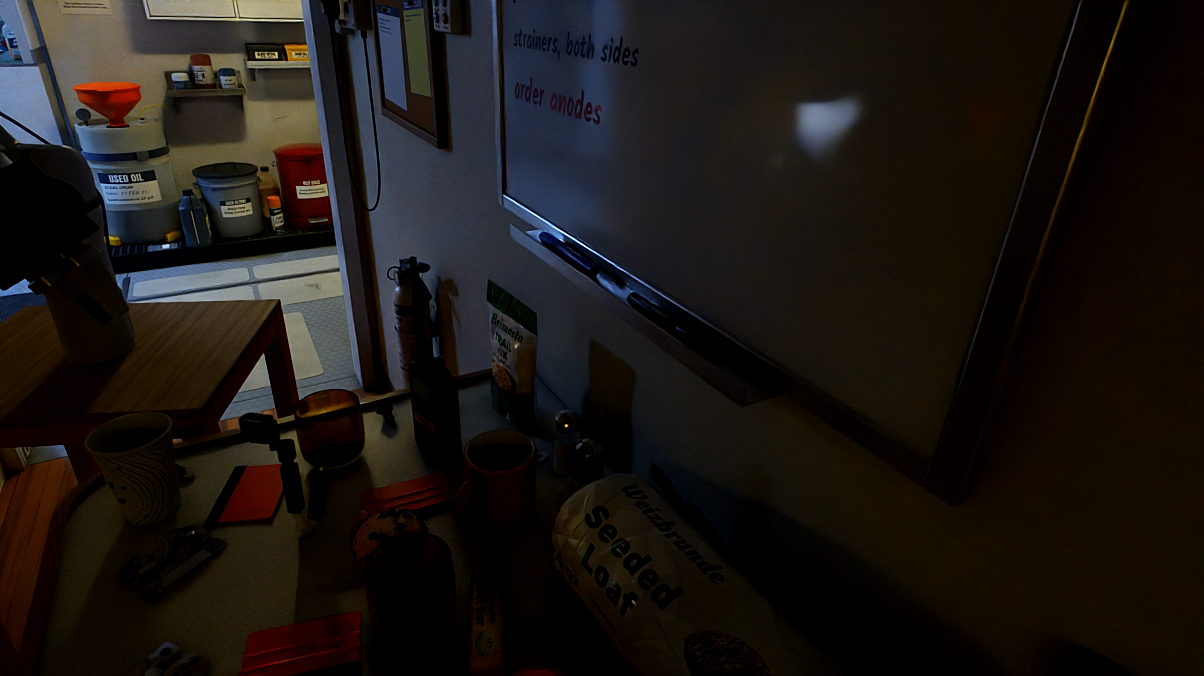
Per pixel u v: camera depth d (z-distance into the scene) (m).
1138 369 0.335
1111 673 0.364
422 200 1.481
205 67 3.480
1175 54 0.299
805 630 0.603
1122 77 0.318
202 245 3.387
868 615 0.531
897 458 0.455
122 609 0.642
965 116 0.374
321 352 2.616
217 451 0.865
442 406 0.826
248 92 3.731
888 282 0.440
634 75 0.650
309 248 3.678
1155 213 0.317
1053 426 0.377
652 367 0.751
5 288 0.563
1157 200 0.315
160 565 0.684
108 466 0.693
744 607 0.515
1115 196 0.329
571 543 0.609
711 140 0.569
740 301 0.576
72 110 3.381
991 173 0.368
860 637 0.544
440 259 1.444
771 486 0.607
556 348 0.981
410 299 1.486
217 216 3.464
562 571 0.631
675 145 0.614
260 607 0.648
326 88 1.926
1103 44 0.307
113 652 0.600
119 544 0.716
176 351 1.076
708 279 0.609
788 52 0.477
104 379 0.993
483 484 0.703
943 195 0.395
